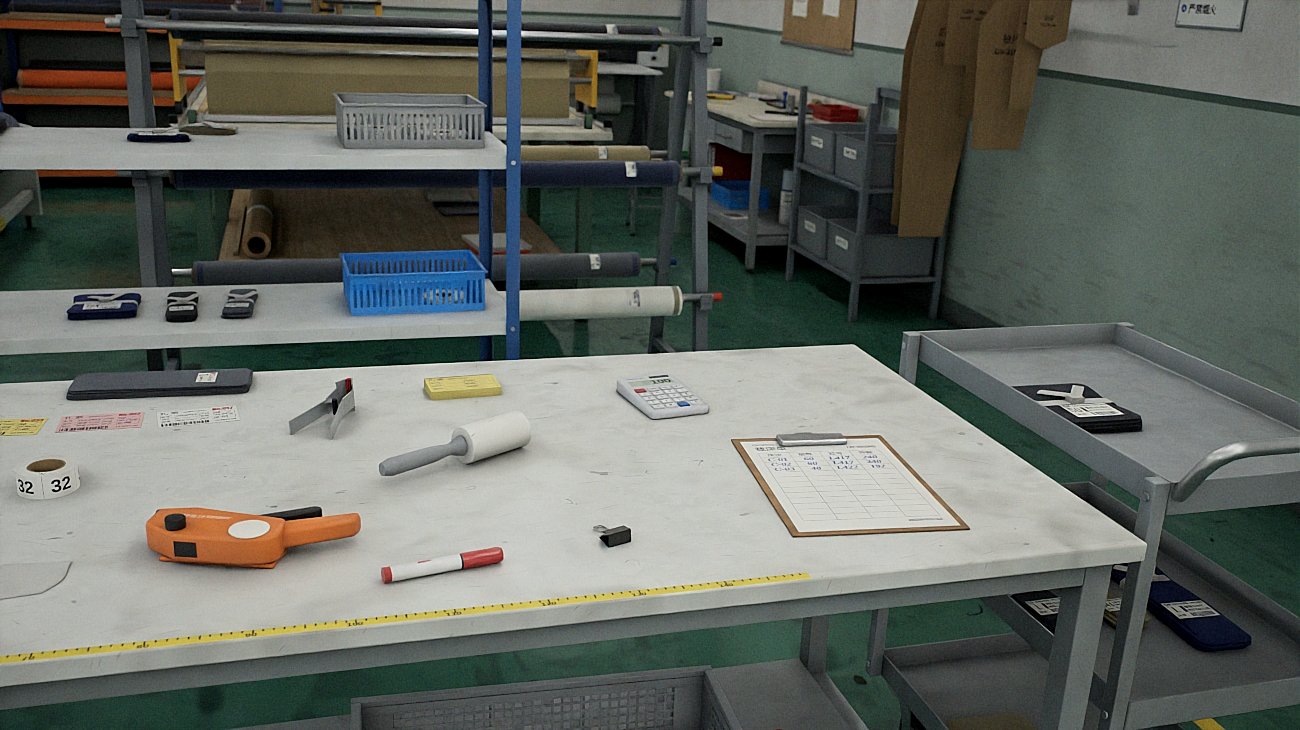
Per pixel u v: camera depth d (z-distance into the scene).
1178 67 4.119
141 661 1.162
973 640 2.561
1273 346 3.777
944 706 2.389
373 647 1.256
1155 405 2.063
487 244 3.518
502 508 1.497
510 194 3.009
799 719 2.215
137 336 2.869
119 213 7.197
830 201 6.870
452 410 1.820
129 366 4.549
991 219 5.280
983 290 5.371
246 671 1.224
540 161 3.701
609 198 8.402
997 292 5.264
